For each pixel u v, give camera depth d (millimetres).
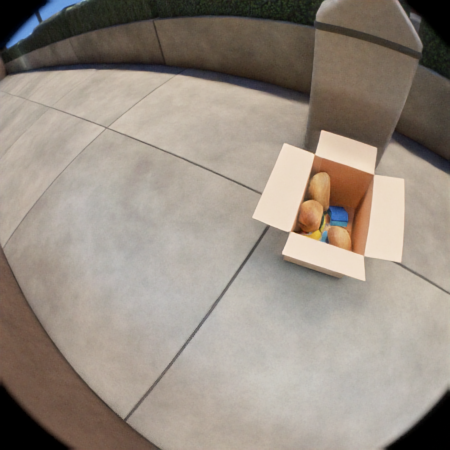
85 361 710
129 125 1367
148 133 1294
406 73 555
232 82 1483
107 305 825
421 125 976
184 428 577
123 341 751
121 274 886
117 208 1049
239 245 898
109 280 877
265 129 1199
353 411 539
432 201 883
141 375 684
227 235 924
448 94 723
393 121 741
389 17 424
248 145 1150
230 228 937
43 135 1550
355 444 463
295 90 1375
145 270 885
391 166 1007
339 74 696
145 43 1646
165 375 683
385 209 643
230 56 1403
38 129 1636
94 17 1604
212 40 1351
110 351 732
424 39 627
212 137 1206
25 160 1422
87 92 1790
